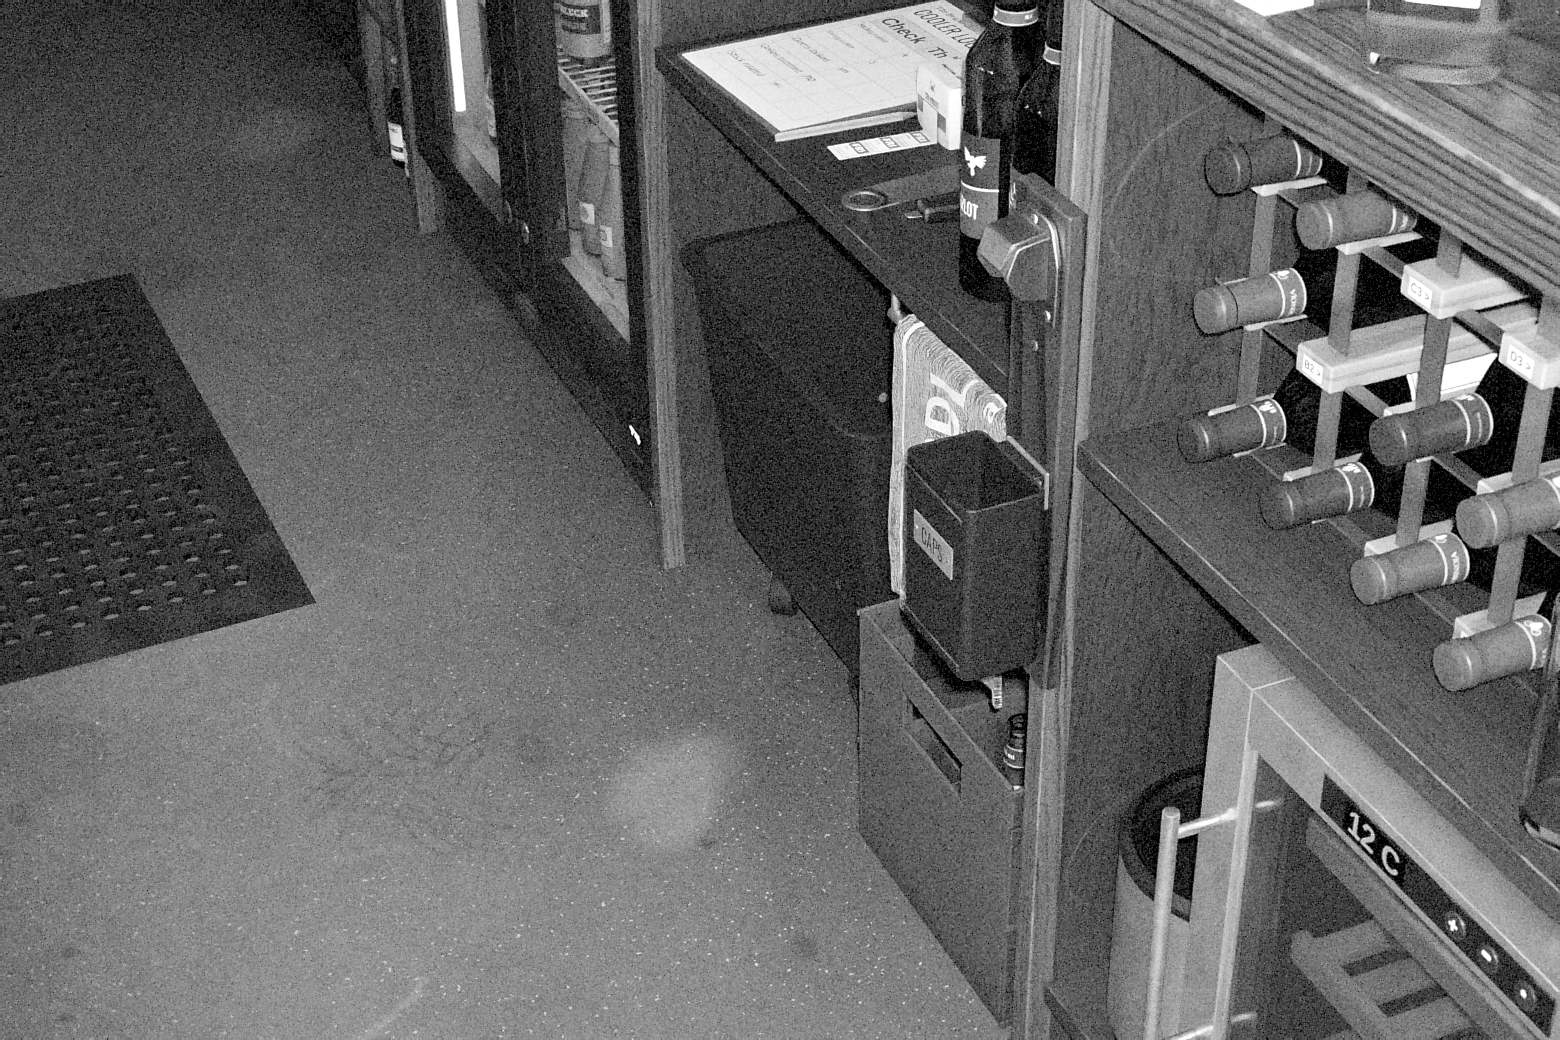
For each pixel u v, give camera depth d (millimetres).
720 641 2620
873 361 2649
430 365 3143
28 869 2323
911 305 1973
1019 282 1652
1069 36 1599
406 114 3372
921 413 2023
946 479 1805
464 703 2534
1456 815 1421
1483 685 1506
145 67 4003
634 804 2391
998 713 2339
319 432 3004
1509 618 1509
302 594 2702
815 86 2304
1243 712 1575
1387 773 1485
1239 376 1737
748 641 2619
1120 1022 1949
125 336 3204
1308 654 1536
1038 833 1952
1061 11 1746
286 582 2720
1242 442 1669
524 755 2459
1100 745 1933
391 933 2240
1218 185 1563
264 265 3390
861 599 2326
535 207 2926
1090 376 1734
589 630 2641
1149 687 1923
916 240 2036
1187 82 1642
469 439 2984
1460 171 1230
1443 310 1473
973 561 1725
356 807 2394
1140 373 1754
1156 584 1869
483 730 2495
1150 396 1770
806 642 2616
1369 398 1596
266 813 2388
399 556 2768
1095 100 1615
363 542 2794
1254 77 1382
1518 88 1290
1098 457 1739
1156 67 1625
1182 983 1859
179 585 2711
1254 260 1683
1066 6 1593
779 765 2440
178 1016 2154
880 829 2290
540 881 2298
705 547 2746
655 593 2699
